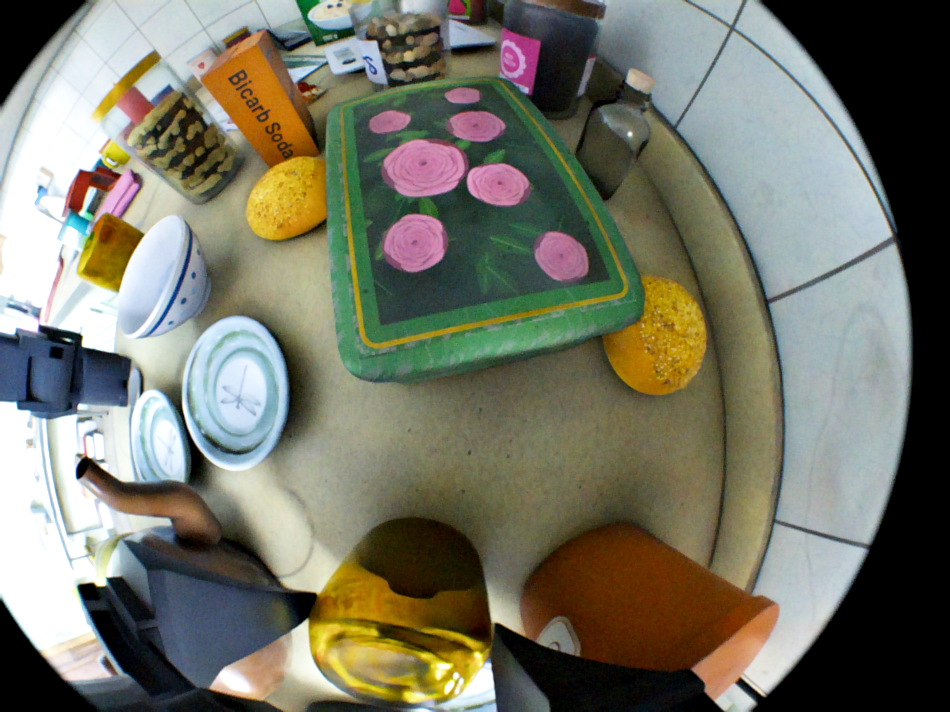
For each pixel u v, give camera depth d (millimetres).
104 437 1275
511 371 144
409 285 87
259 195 147
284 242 177
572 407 137
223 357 157
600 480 127
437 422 145
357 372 86
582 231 84
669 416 127
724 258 103
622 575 72
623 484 124
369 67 149
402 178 96
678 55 54
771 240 64
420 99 106
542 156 92
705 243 118
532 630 84
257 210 149
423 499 138
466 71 200
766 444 73
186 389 144
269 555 140
